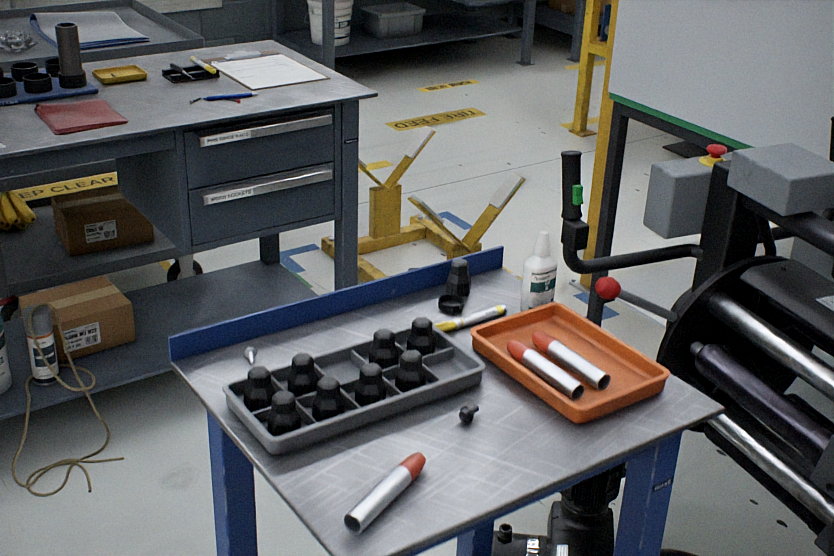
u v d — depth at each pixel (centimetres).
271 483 124.0
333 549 113.5
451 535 125.4
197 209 253.0
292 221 270.4
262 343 151.9
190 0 558.8
